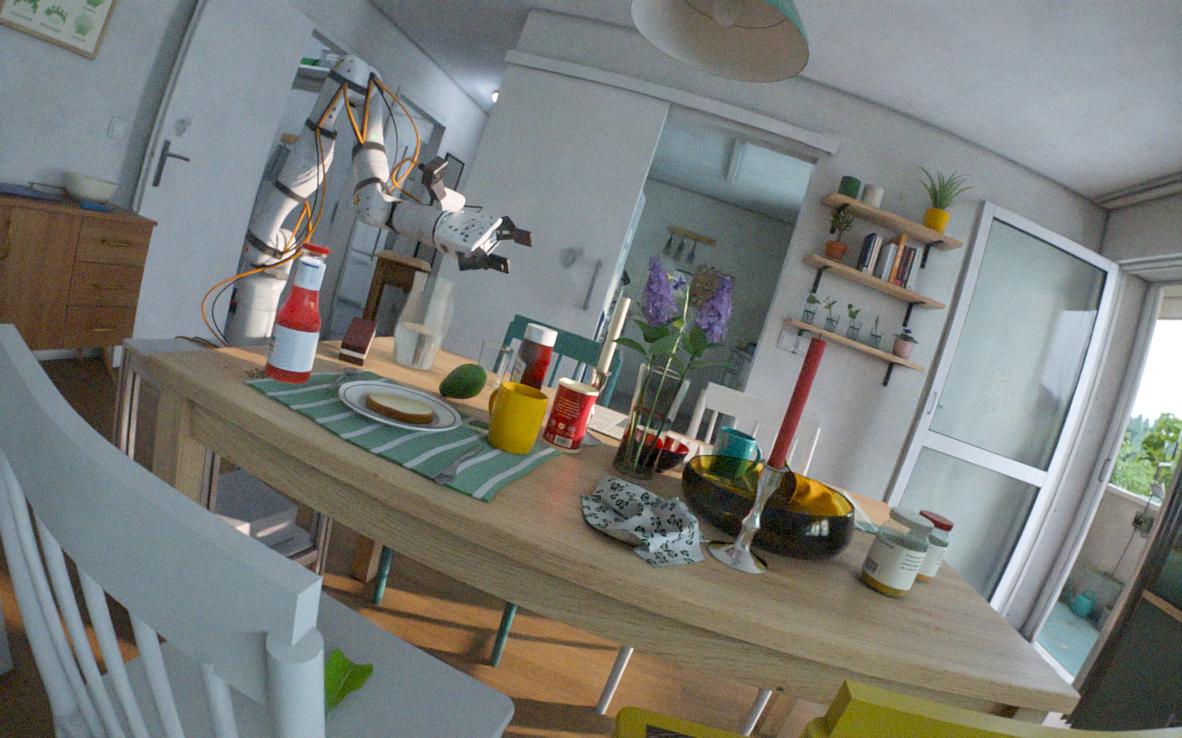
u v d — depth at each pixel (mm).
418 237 988
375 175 1003
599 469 909
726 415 4839
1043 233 2291
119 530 205
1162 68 1257
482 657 1347
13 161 1377
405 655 695
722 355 6102
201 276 2510
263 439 620
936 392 2407
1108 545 3250
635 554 632
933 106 2323
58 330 1518
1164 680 1047
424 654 712
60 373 1734
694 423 1634
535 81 2719
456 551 634
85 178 1546
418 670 675
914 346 2597
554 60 2681
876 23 1888
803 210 2637
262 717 488
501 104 2750
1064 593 3401
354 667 621
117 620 892
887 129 2550
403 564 1642
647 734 691
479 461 755
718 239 6036
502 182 2772
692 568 639
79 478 208
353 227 3920
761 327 6028
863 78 2358
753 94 2633
